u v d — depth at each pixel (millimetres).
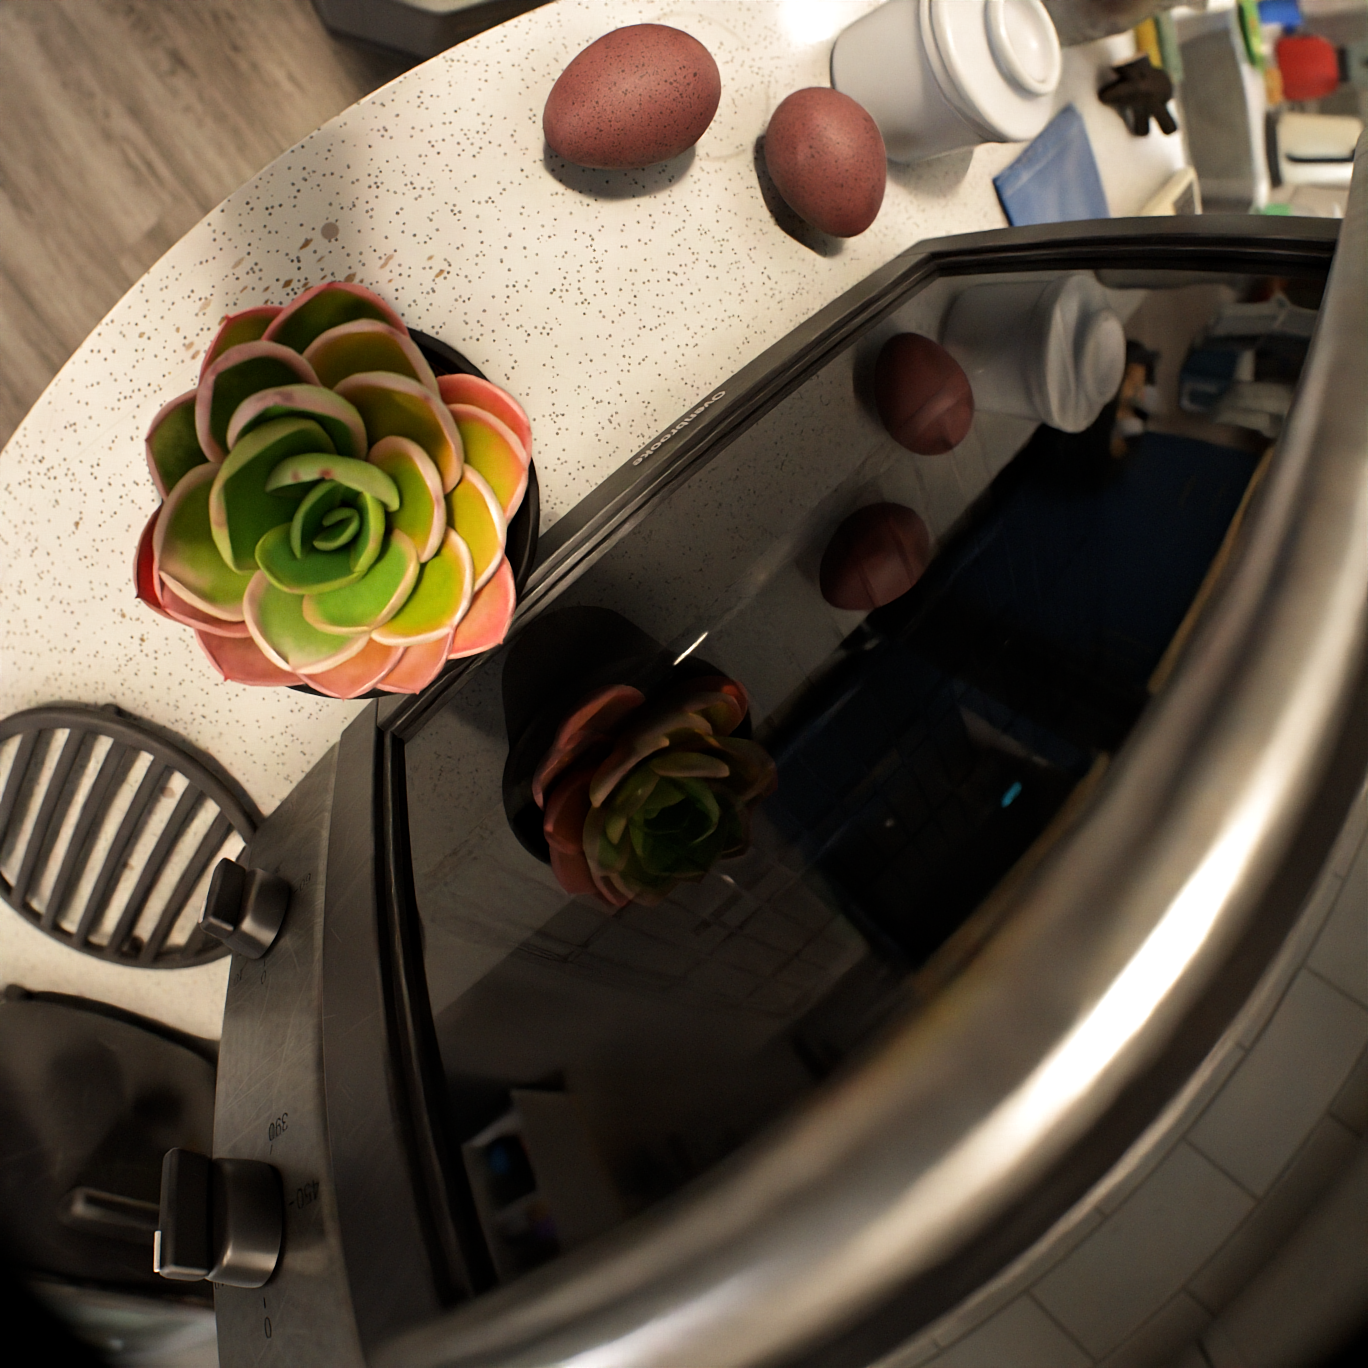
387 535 129
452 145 167
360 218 162
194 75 469
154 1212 97
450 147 167
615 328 233
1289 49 543
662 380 254
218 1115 87
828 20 212
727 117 215
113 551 150
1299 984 218
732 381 240
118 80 393
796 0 200
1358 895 224
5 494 114
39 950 151
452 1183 64
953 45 165
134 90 419
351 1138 70
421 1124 72
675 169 215
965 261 229
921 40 174
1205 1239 145
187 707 184
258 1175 64
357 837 144
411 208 171
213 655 106
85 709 148
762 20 199
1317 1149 141
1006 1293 182
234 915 126
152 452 83
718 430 219
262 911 132
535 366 222
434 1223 56
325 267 163
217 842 192
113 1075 146
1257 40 491
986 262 220
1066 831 63
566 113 154
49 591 136
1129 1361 109
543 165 188
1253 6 444
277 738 213
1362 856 236
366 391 106
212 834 190
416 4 479
